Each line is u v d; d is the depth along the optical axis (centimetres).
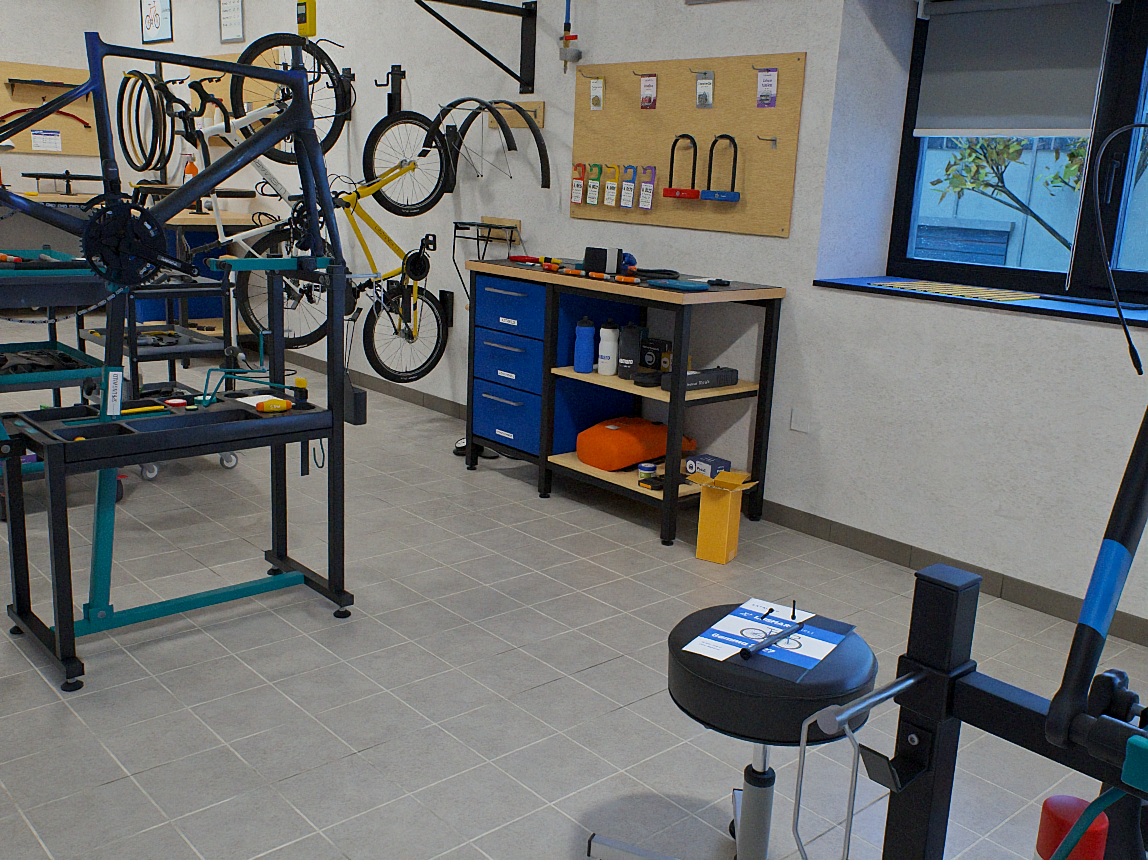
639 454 412.0
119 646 287.6
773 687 160.8
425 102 553.3
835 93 376.2
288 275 309.9
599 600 333.1
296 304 324.2
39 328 776.2
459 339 556.3
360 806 221.4
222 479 438.6
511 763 239.8
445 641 299.3
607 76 453.9
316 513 402.1
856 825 223.4
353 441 507.7
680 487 395.7
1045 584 340.8
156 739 243.2
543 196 494.7
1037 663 304.5
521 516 410.0
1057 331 328.5
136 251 267.9
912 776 81.1
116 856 202.9
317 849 207.2
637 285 380.3
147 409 287.7
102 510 279.8
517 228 509.3
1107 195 349.5
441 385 573.3
